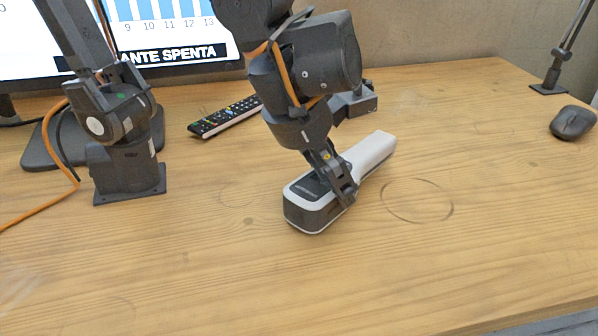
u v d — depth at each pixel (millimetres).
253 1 352
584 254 505
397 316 429
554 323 573
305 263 487
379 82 936
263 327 417
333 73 369
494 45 1078
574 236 531
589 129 743
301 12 379
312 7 394
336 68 366
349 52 377
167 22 626
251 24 365
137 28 618
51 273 472
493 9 1015
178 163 657
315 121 437
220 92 881
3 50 582
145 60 644
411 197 592
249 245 510
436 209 571
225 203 576
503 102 855
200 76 922
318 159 465
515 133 748
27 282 461
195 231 530
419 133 745
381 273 476
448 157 680
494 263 491
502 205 580
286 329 415
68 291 451
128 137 538
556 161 674
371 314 430
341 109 474
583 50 1165
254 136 730
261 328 416
